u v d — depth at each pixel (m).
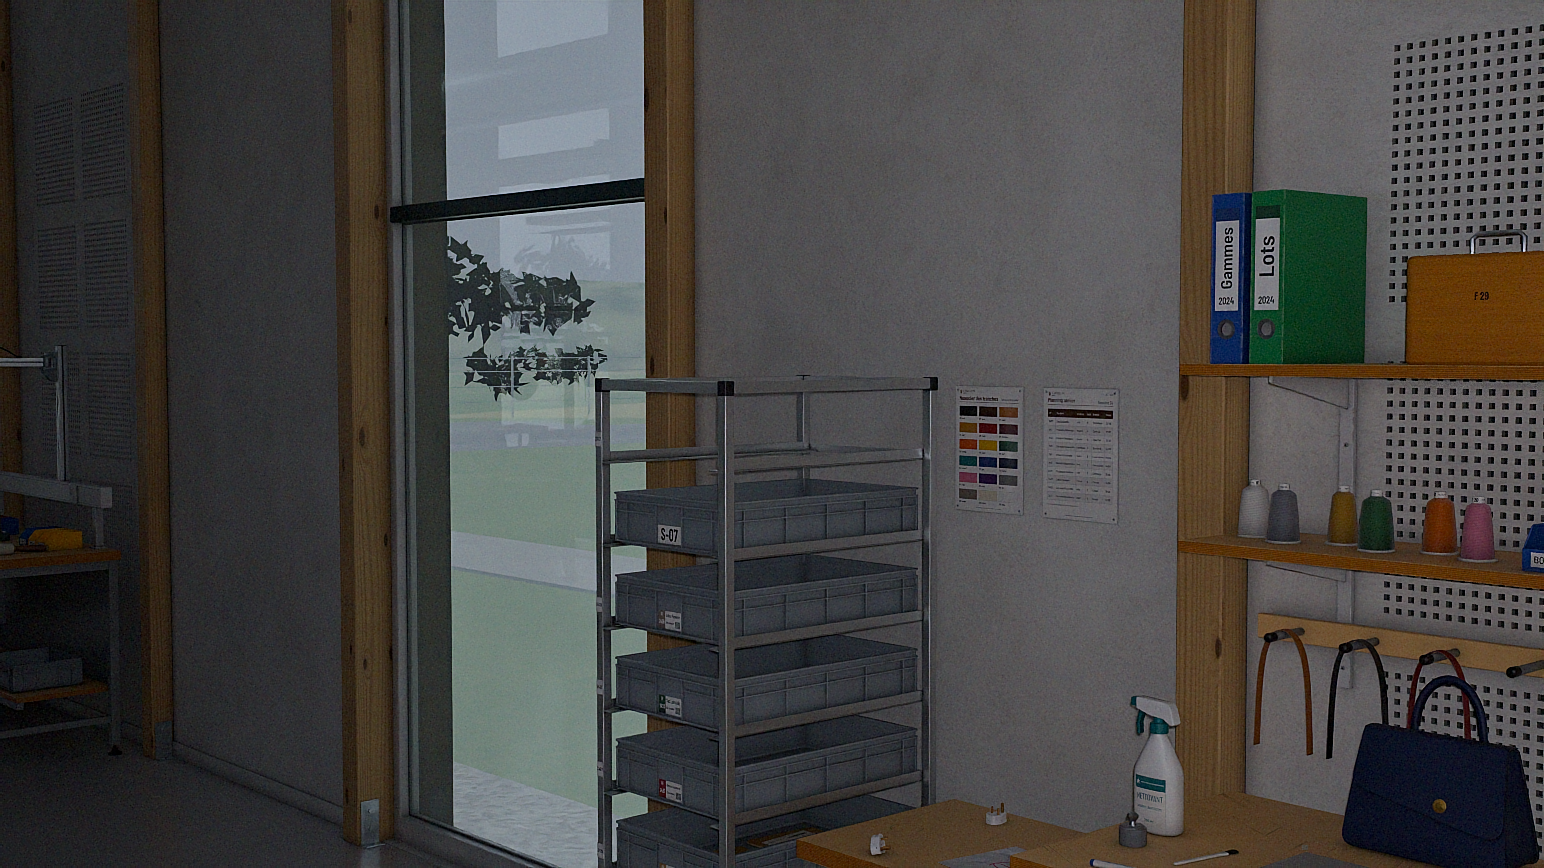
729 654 3.705
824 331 4.561
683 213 4.911
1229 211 3.290
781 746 4.386
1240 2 3.543
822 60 4.530
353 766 6.333
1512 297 2.961
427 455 6.454
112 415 8.110
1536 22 3.163
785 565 4.371
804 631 3.877
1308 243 3.261
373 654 6.339
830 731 4.364
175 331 7.563
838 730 4.343
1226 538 3.426
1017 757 4.126
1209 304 3.577
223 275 7.195
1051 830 3.839
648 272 4.949
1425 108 3.322
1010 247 4.085
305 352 6.694
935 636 4.130
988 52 4.113
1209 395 3.585
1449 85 3.286
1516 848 2.986
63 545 7.768
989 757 4.191
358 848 6.309
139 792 7.116
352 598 6.295
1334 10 3.453
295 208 6.709
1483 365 3.005
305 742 6.808
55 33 8.441
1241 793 3.528
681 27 4.880
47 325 8.672
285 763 6.940
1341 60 3.446
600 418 3.999
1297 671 3.566
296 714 6.856
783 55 4.639
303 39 6.609
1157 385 3.793
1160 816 3.218
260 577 7.046
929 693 4.124
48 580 8.309
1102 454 3.905
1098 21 3.875
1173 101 3.737
